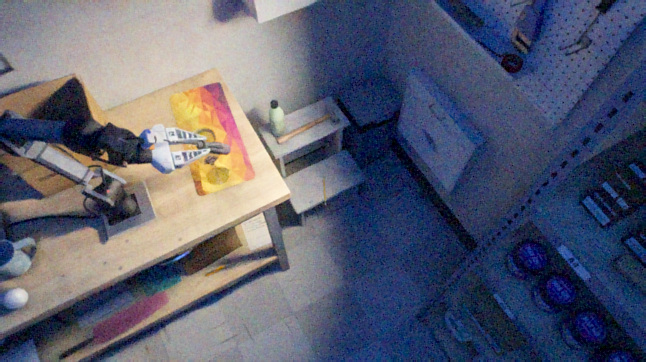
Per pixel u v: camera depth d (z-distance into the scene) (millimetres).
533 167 1537
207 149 1095
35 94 1302
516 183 1663
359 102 2122
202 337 2044
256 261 1966
